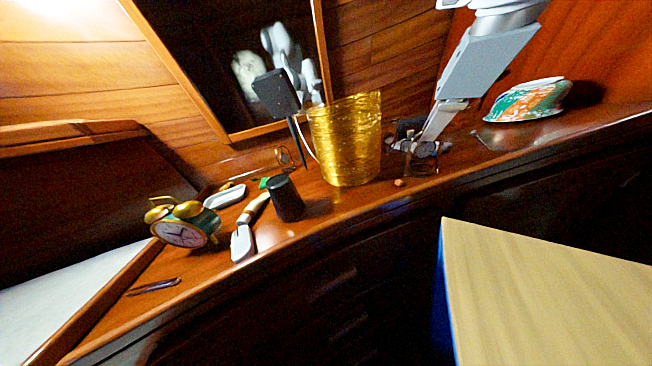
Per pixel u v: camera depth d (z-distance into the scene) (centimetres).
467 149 44.4
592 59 47.4
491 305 20.6
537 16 21.5
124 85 48.9
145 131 52.9
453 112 28.5
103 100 49.4
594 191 47.5
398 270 44.2
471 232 27.5
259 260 26.7
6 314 43.0
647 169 47.4
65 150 50.9
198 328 30.2
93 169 53.9
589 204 50.0
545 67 52.3
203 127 56.7
